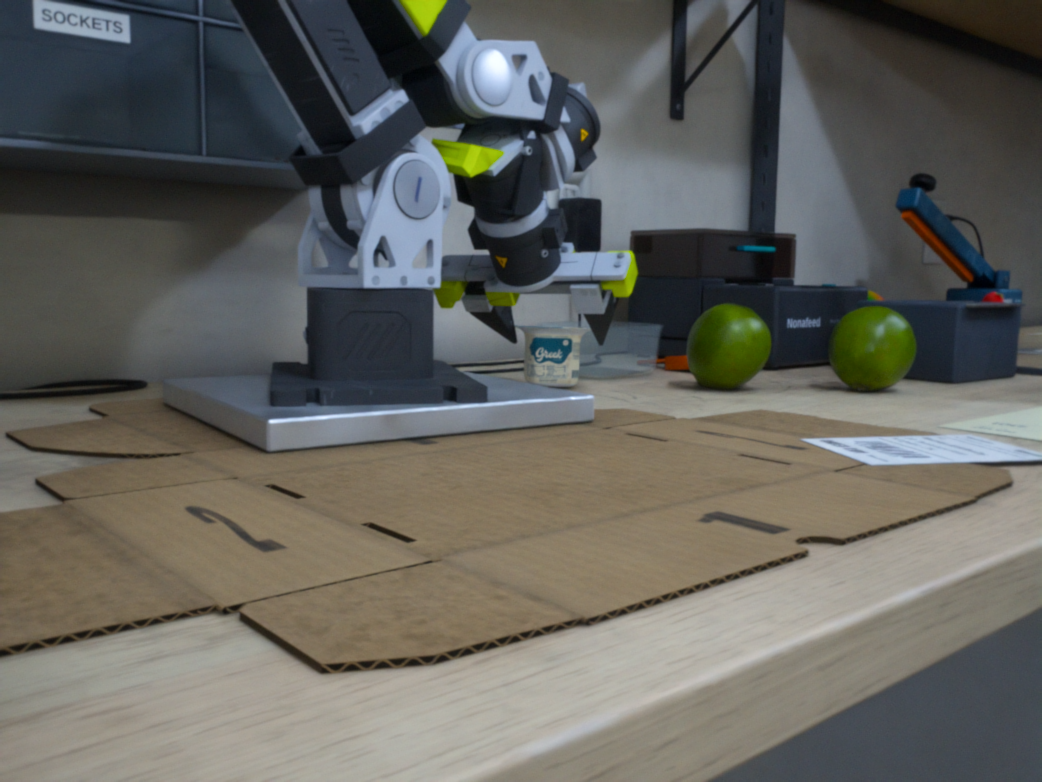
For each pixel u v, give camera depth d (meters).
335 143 0.618
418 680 0.235
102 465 0.469
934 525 0.388
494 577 0.306
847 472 0.477
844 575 0.322
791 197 1.437
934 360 0.912
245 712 0.217
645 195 1.232
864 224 1.575
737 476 0.463
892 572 0.326
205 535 0.349
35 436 0.546
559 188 0.731
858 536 0.363
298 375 0.632
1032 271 2.014
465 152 0.653
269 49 0.590
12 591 0.286
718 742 0.245
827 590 0.306
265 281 0.908
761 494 0.425
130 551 0.329
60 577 0.300
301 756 0.198
